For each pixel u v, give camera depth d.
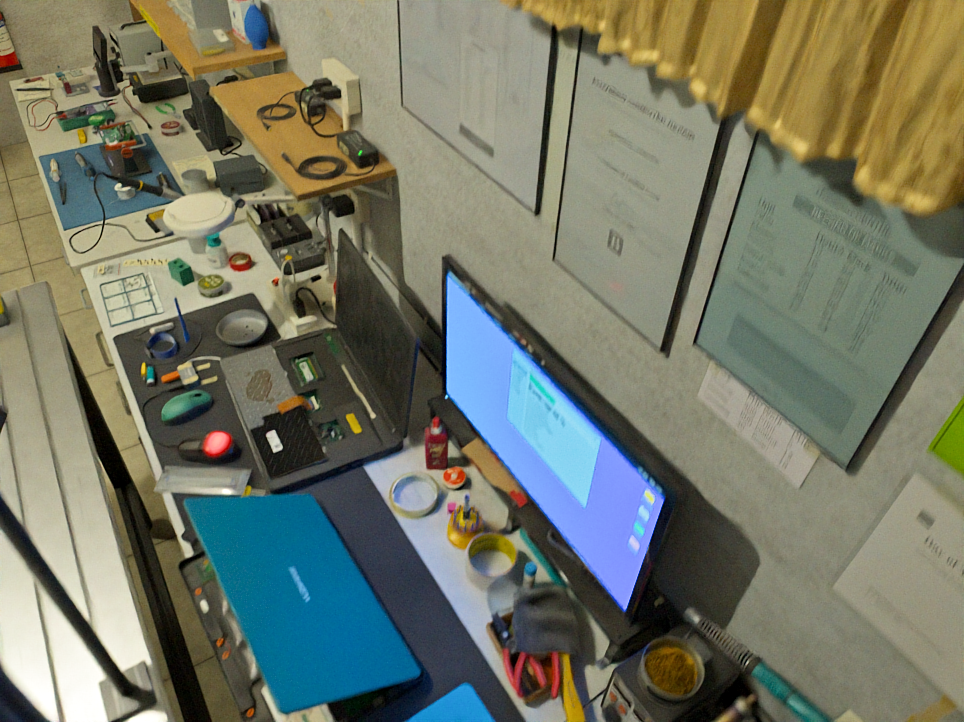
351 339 1.525
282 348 1.555
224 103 1.611
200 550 1.209
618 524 0.948
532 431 1.073
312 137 1.503
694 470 0.937
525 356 1.012
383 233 1.607
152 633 1.858
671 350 0.896
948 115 0.475
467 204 1.223
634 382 0.985
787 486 0.802
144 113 2.410
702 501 0.945
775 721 0.968
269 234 1.797
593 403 0.912
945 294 0.565
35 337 1.414
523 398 1.061
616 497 0.929
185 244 1.861
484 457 1.289
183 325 1.554
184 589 1.953
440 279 1.425
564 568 1.134
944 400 0.607
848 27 0.515
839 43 0.524
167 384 1.489
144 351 1.559
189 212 1.380
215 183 2.000
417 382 1.523
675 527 1.018
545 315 1.128
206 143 2.245
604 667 1.091
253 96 1.642
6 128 3.693
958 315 0.572
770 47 0.583
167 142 2.264
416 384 1.518
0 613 0.995
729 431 0.854
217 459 1.331
